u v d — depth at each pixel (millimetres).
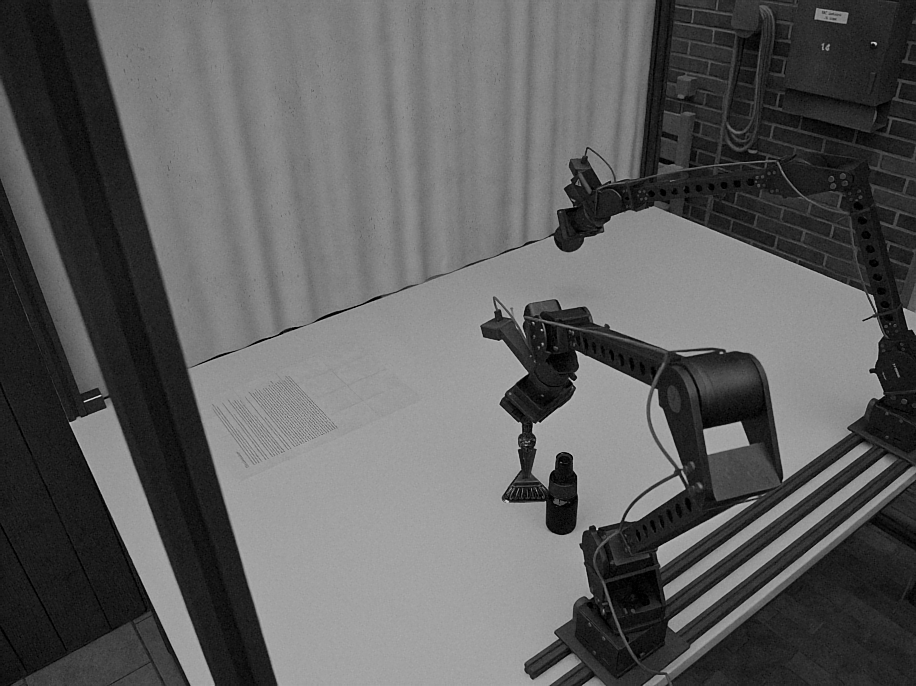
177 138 1543
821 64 2588
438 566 1261
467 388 1673
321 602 1208
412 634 1153
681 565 1219
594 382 1675
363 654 1126
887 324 1376
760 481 708
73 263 359
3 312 1602
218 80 1539
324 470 1467
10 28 304
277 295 1848
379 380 1709
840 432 1506
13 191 1407
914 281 2838
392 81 1778
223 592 520
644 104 2308
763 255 2155
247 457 1505
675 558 1231
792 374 1675
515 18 1897
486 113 1969
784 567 1223
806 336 1800
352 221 1873
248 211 1699
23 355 1666
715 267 2103
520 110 2030
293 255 1815
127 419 411
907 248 2725
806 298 1947
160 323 399
